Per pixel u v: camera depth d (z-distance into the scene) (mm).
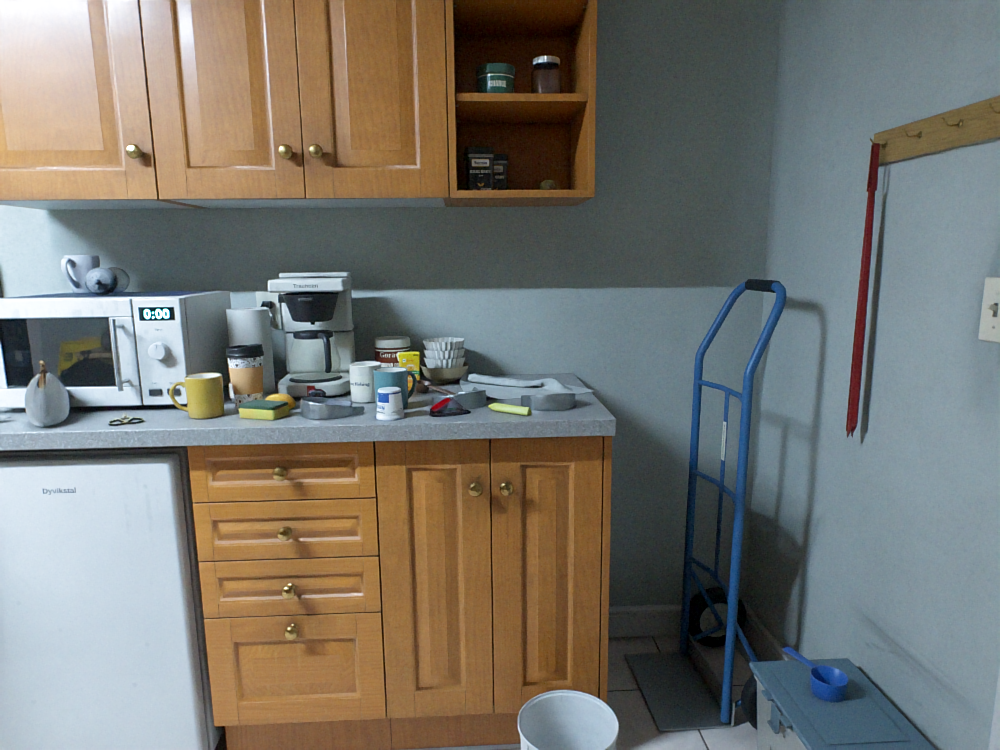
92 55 1607
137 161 1654
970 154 1248
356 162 1690
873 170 1473
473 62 1927
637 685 2038
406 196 1704
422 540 1600
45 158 1646
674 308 2119
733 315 2133
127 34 1602
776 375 2049
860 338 1536
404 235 2034
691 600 2217
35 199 1657
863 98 1577
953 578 1314
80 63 1609
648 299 2109
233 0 1603
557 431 1525
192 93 1638
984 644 1238
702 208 2068
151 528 1541
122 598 1567
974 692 1265
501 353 2114
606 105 1999
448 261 2055
